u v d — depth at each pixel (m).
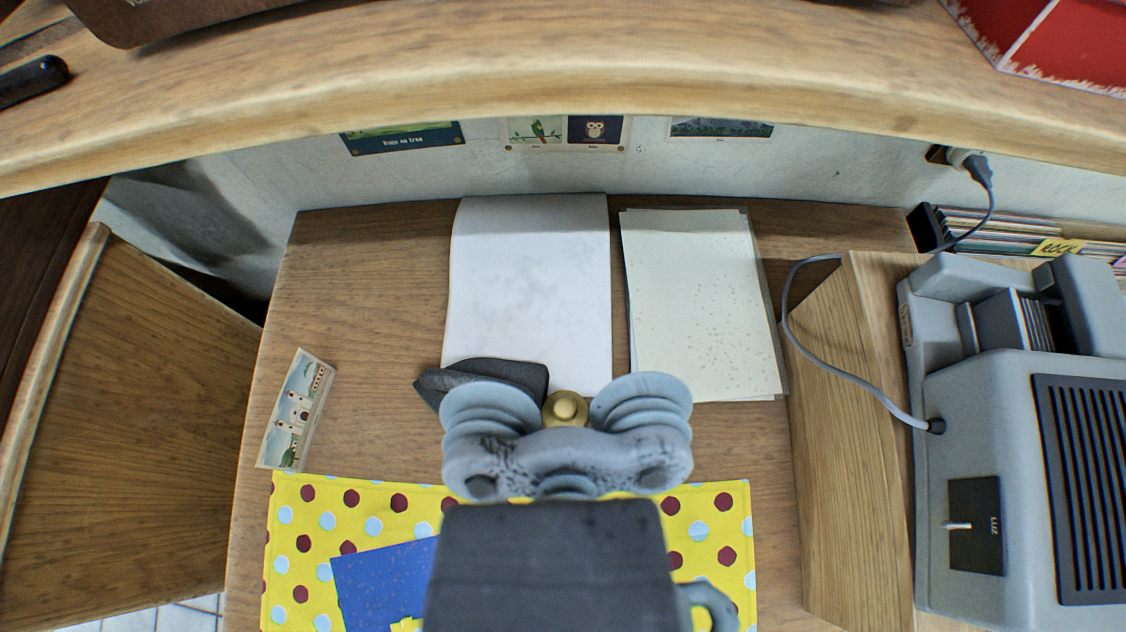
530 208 0.614
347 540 0.459
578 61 0.118
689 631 0.069
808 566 0.422
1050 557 0.169
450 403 0.130
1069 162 0.132
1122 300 0.227
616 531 0.053
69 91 0.137
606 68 0.119
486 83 0.124
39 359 0.285
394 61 0.121
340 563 0.446
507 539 0.053
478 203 0.624
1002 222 0.586
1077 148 0.124
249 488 0.480
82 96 0.133
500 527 0.055
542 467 0.112
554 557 0.051
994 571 0.186
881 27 0.131
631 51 0.119
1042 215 0.616
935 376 0.280
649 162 0.581
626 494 0.481
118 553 0.347
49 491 0.284
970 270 0.281
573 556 0.051
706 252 0.578
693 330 0.535
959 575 0.213
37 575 0.258
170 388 0.456
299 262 0.610
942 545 0.235
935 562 0.237
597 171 0.600
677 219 0.598
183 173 0.536
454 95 0.128
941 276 0.288
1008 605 0.173
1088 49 0.107
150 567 0.385
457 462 0.111
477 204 0.622
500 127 0.515
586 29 0.124
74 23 0.159
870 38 0.128
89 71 0.142
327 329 0.566
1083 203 0.568
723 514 0.468
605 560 0.050
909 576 0.266
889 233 0.615
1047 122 0.116
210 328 0.536
